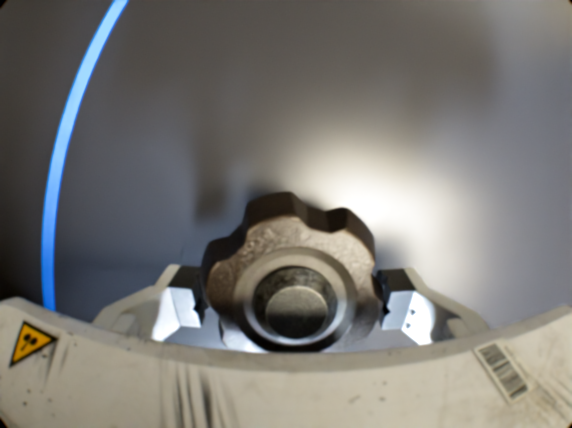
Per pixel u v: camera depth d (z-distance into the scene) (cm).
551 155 12.0
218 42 11.0
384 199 12.0
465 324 6.1
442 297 7.5
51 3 9.7
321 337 7.8
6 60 9.9
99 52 10.7
